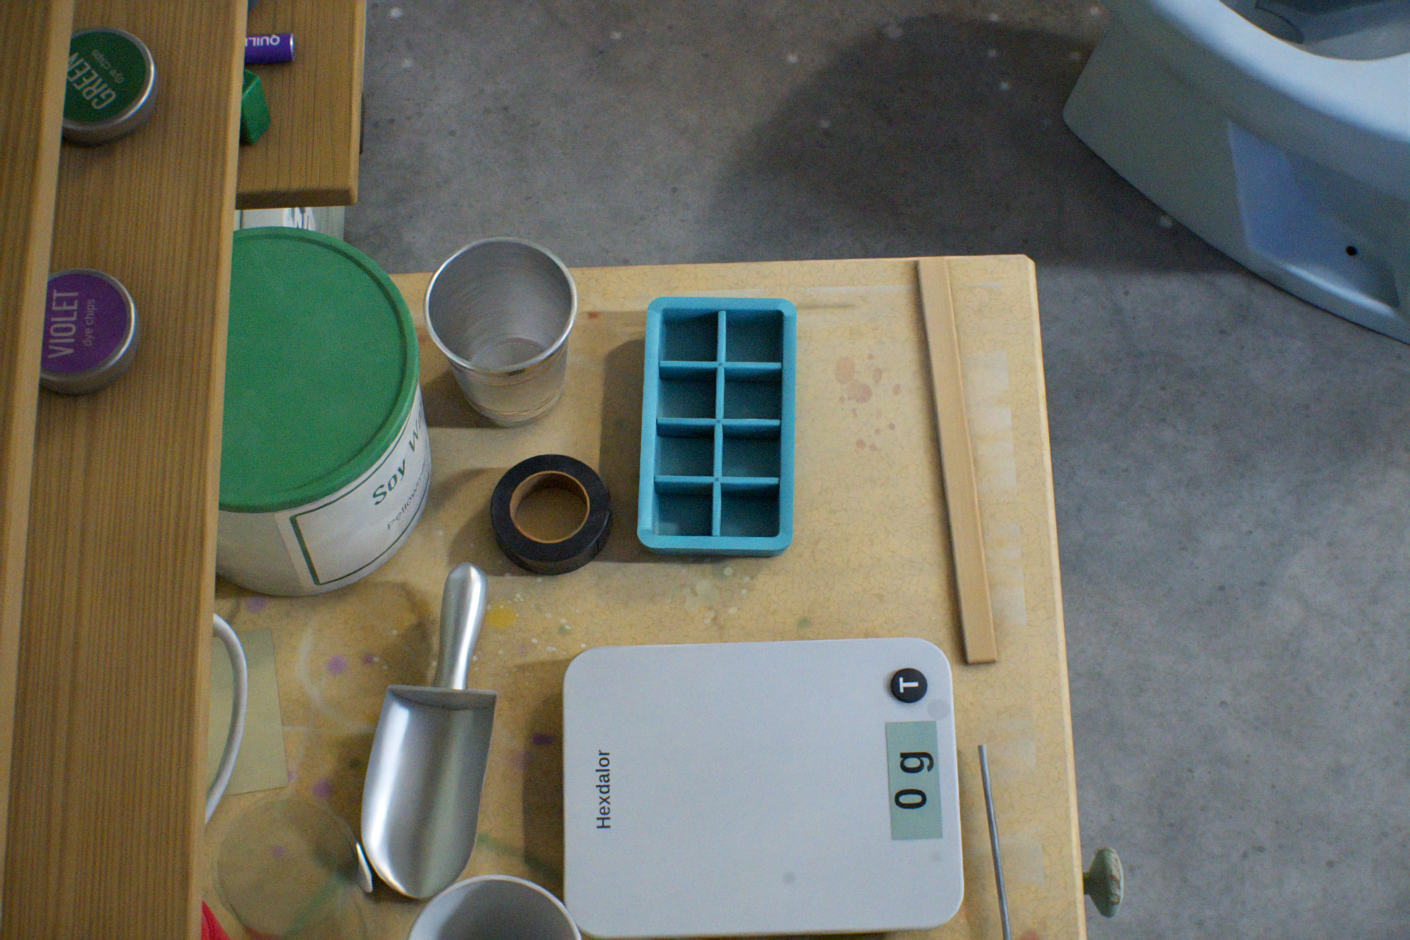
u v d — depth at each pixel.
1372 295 2.485
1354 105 2.139
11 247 0.767
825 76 2.617
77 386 1.028
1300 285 2.495
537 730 1.448
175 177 1.077
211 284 1.057
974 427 1.513
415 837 1.422
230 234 1.080
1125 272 2.525
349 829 1.428
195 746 0.982
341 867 1.420
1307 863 2.295
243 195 1.447
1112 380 2.481
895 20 2.641
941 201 2.559
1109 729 2.348
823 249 2.541
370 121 2.608
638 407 1.522
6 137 0.782
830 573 1.480
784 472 1.483
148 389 1.040
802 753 1.421
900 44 2.630
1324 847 2.300
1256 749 2.337
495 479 1.507
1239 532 2.419
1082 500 2.435
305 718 1.453
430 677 1.461
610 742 1.425
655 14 2.649
